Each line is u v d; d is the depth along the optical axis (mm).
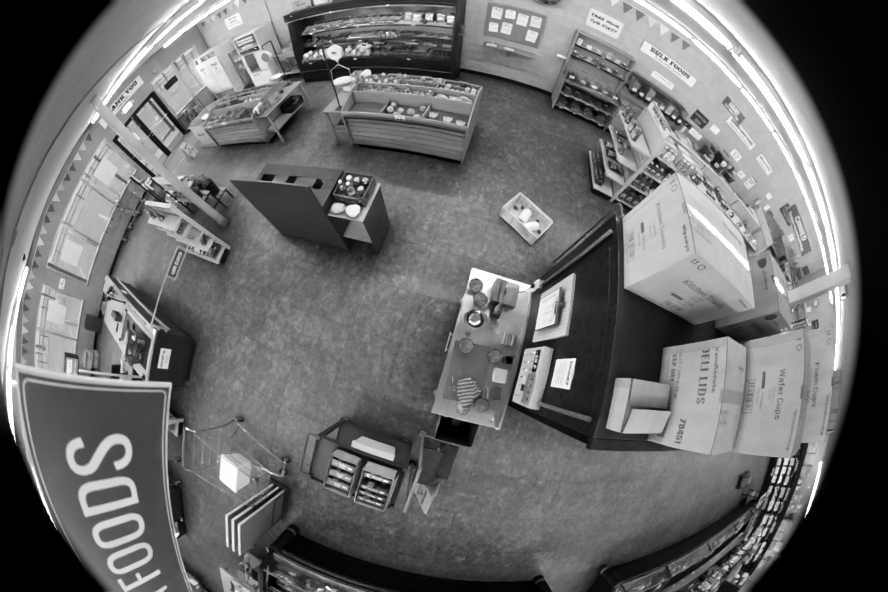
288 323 2857
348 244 3015
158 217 1946
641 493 2157
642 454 2343
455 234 3131
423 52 3375
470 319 1959
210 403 2558
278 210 2415
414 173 3383
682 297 673
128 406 158
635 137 2132
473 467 2448
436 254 3064
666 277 634
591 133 3783
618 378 740
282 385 2669
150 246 3244
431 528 2233
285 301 2926
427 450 2066
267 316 2878
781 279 365
